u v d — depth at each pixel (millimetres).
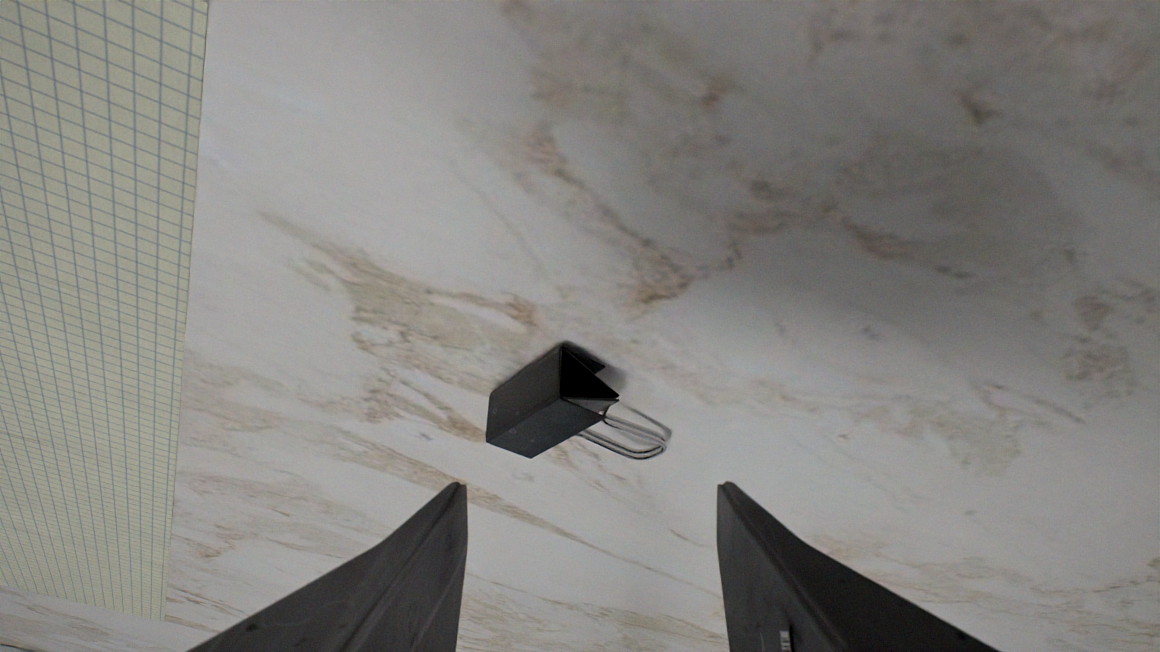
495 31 129
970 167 140
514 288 179
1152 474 211
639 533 276
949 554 263
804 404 203
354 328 198
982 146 136
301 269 182
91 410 247
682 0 121
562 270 173
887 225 153
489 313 187
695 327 183
